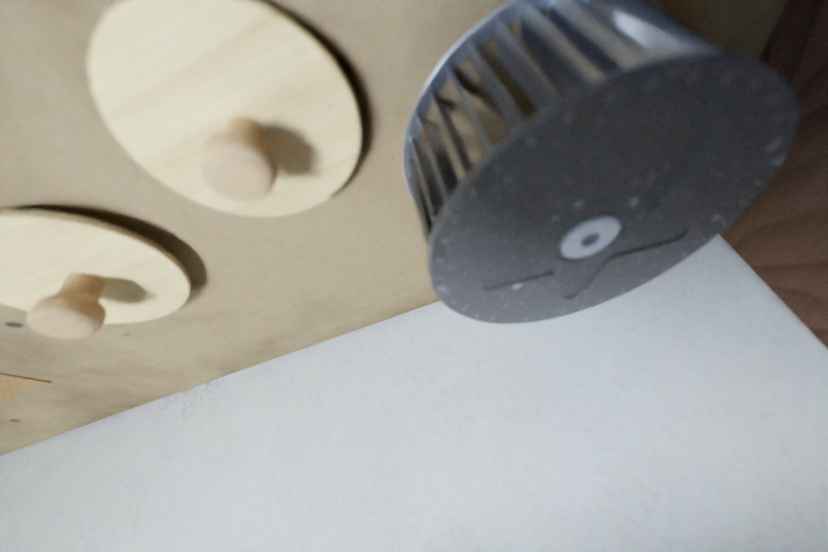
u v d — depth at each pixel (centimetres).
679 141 10.7
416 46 12.9
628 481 19.4
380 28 12.2
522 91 15.1
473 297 16.0
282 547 23.5
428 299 27.8
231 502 26.2
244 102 12.1
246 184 11.7
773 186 17.5
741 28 14.8
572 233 13.5
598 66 10.5
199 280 20.8
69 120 12.7
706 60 8.7
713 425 19.5
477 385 24.7
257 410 29.5
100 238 15.5
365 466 24.4
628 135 10.1
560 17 12.0
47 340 22.6
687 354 21.5
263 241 19.3
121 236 15.6
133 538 27.4
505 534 20.0
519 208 11.7
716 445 19.0
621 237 14.6
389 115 14.9
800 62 14.6
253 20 10.3
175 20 10.0
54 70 11.5
